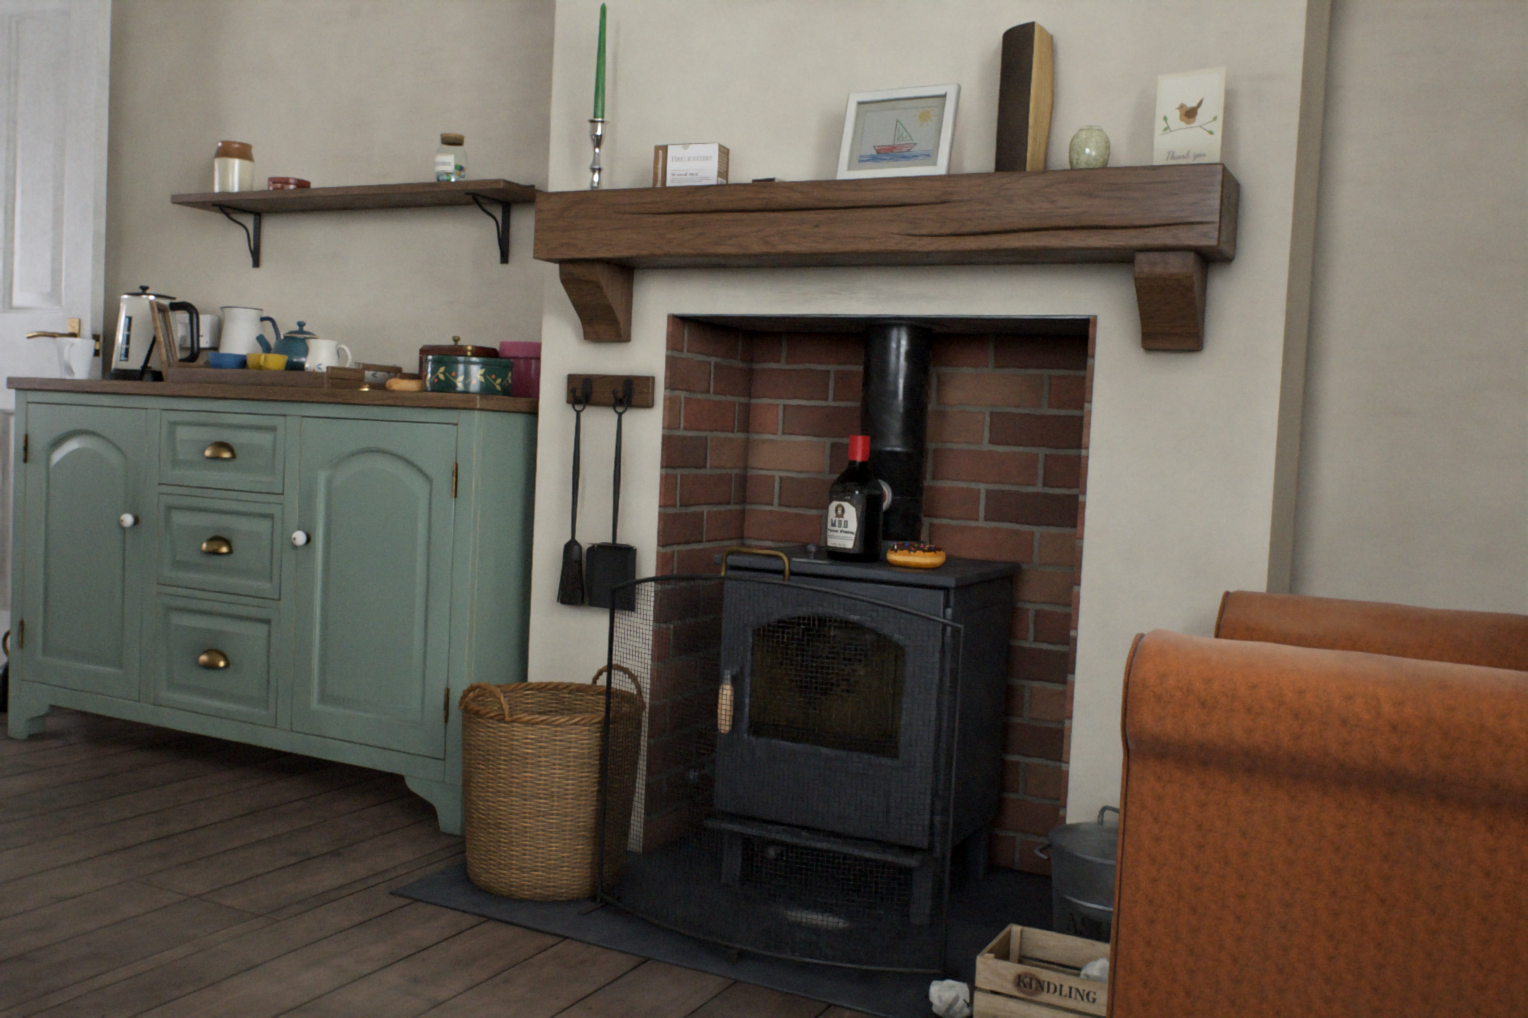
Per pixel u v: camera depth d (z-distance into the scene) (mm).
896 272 2444
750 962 2173
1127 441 2268
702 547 2817
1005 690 2646
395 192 3180
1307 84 2206
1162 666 1467
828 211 2331
